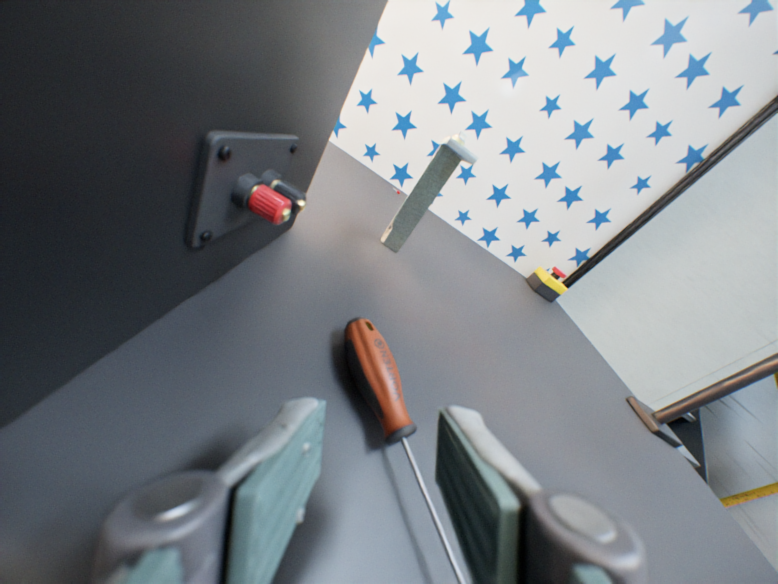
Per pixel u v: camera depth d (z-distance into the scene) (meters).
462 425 0.071
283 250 0.207
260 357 0.130
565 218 0.675
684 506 0.258
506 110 0.581
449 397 0.186
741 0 0.451
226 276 0.156
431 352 0.215
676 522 0.228
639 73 0.519
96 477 0.074
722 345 0.934
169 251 0.097
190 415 0.097
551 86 0.549
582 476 0.202
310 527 0.092
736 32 0.471
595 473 0.215
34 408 0.077
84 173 0.056
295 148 0.139
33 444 0.072
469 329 0.288
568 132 0.584
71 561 0.062
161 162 0.073
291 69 0.105
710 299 0.858
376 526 0.103
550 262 0.737
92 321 0.081
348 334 0.154
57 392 0.082
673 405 0.378
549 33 0.510
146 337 0.108
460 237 0.662
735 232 0.751
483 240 0.733
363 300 0.217
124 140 0.060
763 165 0.666
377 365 0.137
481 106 0.583
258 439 0.058
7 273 0.053
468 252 0.582
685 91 0.522
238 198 0.110
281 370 0.131
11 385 0.066
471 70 0.555
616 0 0.474
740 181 0.690
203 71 0.069
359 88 0.598
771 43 0.471
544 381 0.295
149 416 0.090
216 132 0.085
